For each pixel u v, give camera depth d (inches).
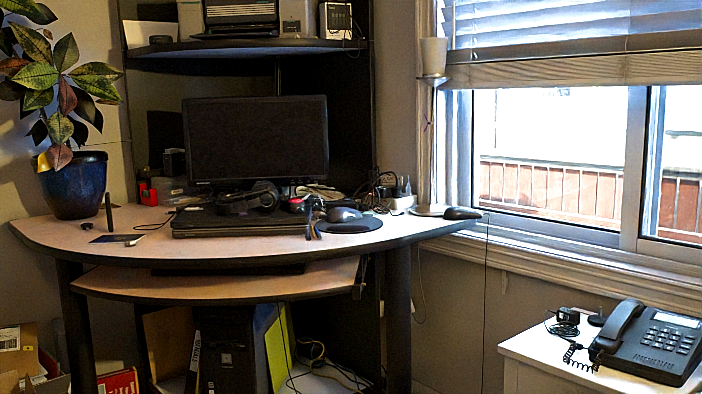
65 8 76.23
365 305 80.29
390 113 79.09
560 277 61.85
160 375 83.26
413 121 75.99
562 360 49.09
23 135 75.01
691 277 53.54
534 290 65.31
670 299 53.42
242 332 72.31
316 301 89.60
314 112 75.94
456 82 69.06
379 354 80.30
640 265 57.42
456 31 69.32
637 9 52.97
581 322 56.74
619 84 54.25
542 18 60.29
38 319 79.05
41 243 62.08
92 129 80.42
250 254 55.60
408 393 69.46
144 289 60.75
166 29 81.64
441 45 66.79
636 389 44.05
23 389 63.75
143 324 82.43
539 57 60.17
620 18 53.71
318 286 60.16
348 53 79.04
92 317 83.74
